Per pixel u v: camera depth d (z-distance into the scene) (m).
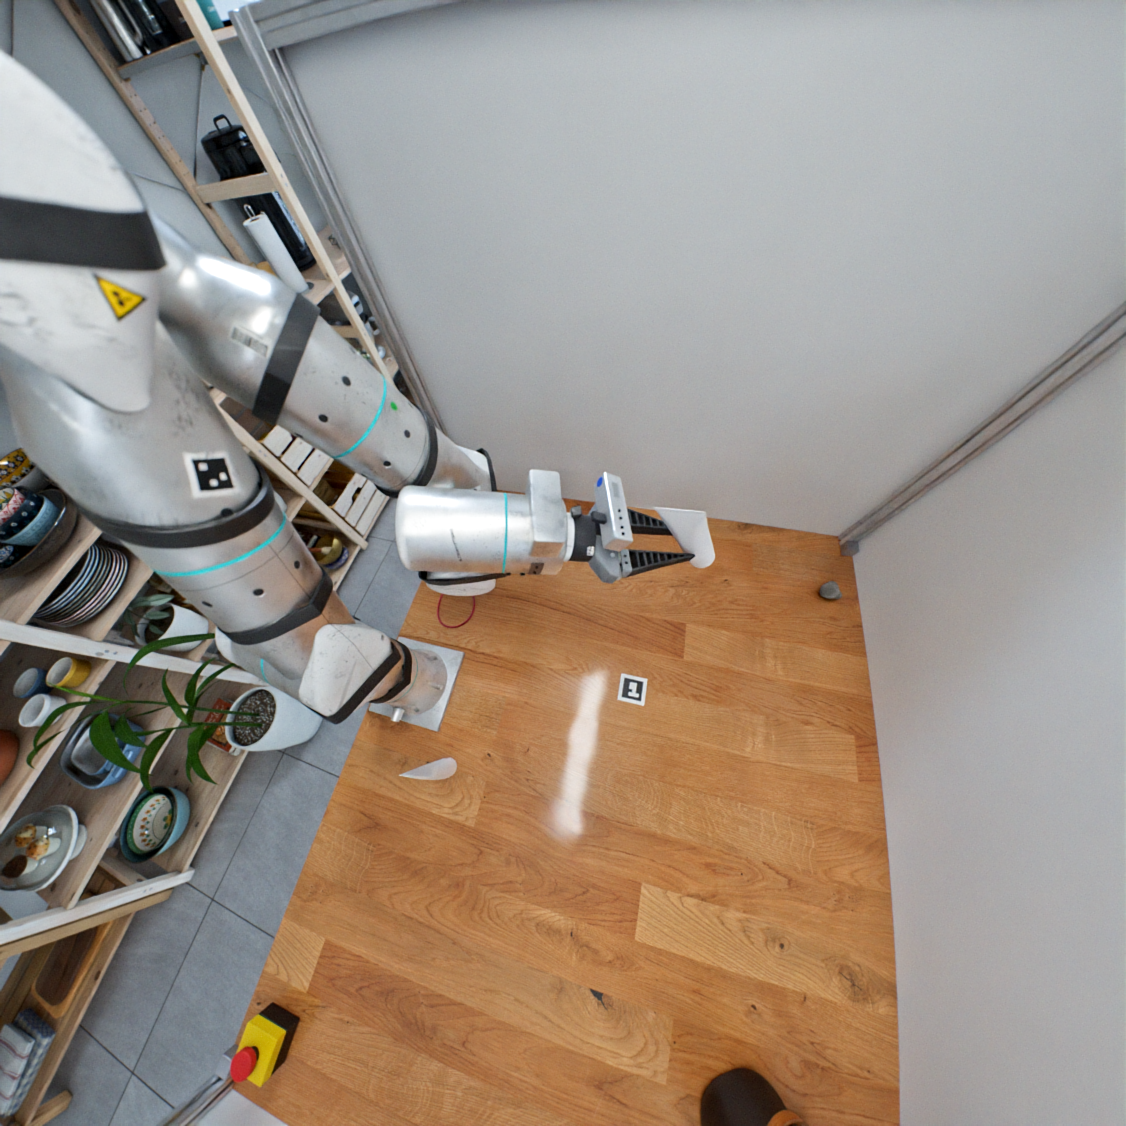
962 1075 0.361
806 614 0.743
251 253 1.397
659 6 0.262
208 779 0.945
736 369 0.533
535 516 0.332
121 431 0.167
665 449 0.716
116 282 0.135
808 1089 0.439
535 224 0.430
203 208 1.179
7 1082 0.876
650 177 0.365
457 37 0.302
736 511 0.831
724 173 0.347
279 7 0.286
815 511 0.762
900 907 0.504
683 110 0.314
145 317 0.149
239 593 0.256
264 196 1.197
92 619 0.915
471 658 0.785
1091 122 0.243
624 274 0.457
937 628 0.545
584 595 0.822
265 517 0.249
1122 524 0.333
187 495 0.202
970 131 0.272
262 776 1.401
